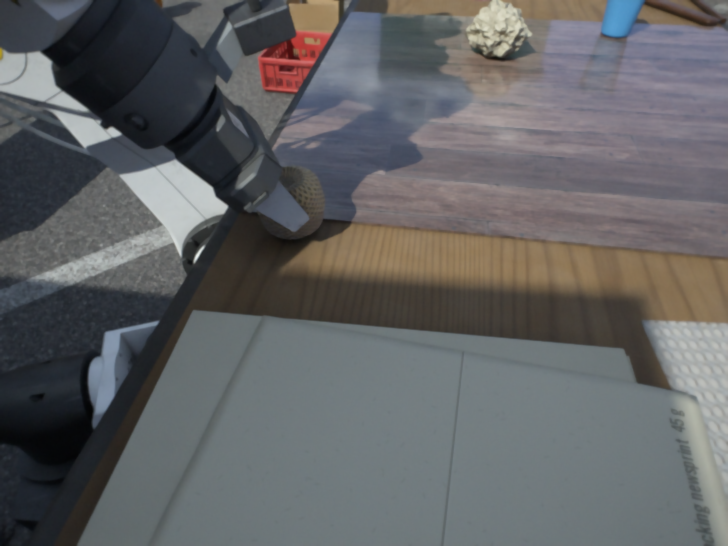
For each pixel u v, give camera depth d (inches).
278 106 90.50
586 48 32.60
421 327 15.80
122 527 10.34
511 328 15.73
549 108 26.45
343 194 20.95
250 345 13.70
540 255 18.20
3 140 82.57
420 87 28.54
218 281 17.41
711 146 23.43
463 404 12.30
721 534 10.12
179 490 10.84
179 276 58.54
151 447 11.61
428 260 18.07
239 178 14.77
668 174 21.76
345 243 18.82
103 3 11.43
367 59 31.67
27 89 17.33
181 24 124.10
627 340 15.33
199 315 14.56
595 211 19.89
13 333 52.56
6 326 53.27
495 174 21.92
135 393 14.16
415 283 17.23
